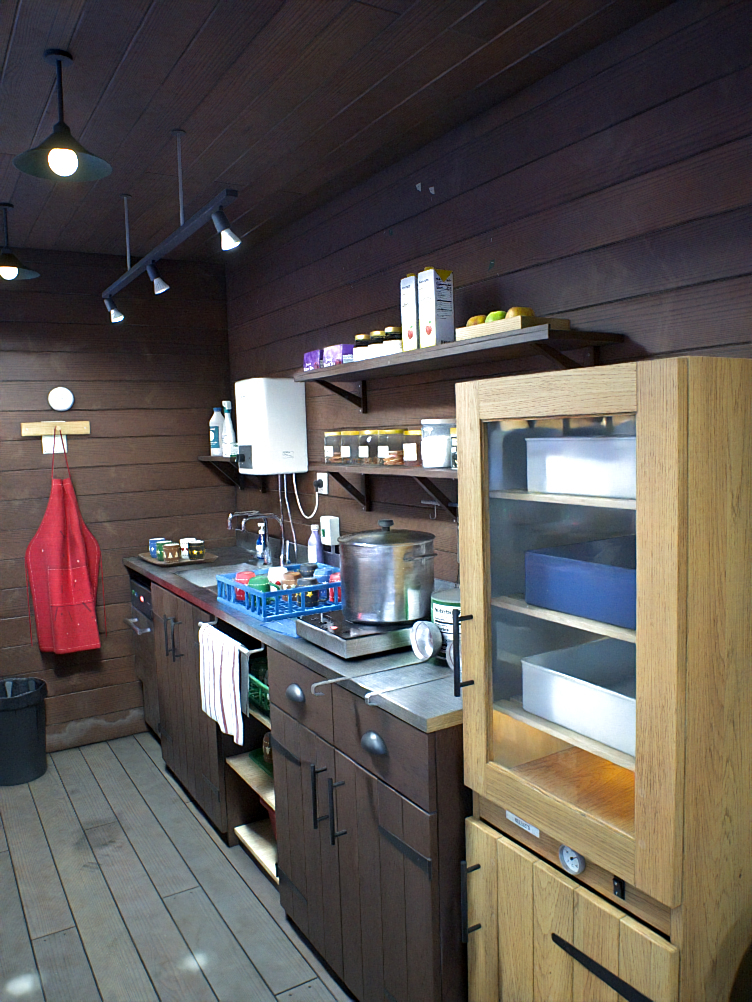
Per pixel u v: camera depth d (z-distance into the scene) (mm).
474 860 1498
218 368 3912
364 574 2000
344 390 2737
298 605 2491
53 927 2276
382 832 1698
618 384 1108
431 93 1990
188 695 2936
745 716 1147
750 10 1434
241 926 2267
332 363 2543
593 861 1219
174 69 1807
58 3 1500
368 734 1699
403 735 1595
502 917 1433
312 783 1905
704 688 1089
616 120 1732
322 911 2016
